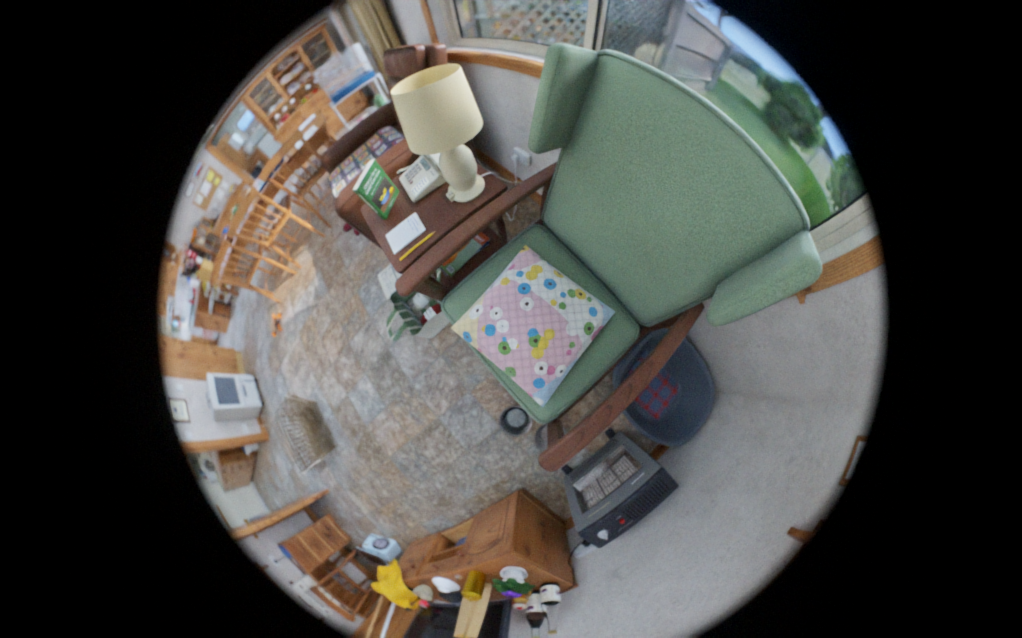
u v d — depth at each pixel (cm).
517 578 40.7
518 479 104.1
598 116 35.1
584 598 35.2
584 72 26.0
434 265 59.2
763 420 50.5
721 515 34.6
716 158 23.1
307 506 92.9
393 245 63.2
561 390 69.3
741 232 27.3
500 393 112.9
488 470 105.6
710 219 31.5
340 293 127.0
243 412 81.5
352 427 111.0
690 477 65.1
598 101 32.0
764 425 48.2
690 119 21.7
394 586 37.8
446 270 106.0
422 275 58.7
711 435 74.9
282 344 123.3
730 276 35.5
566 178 56.4
